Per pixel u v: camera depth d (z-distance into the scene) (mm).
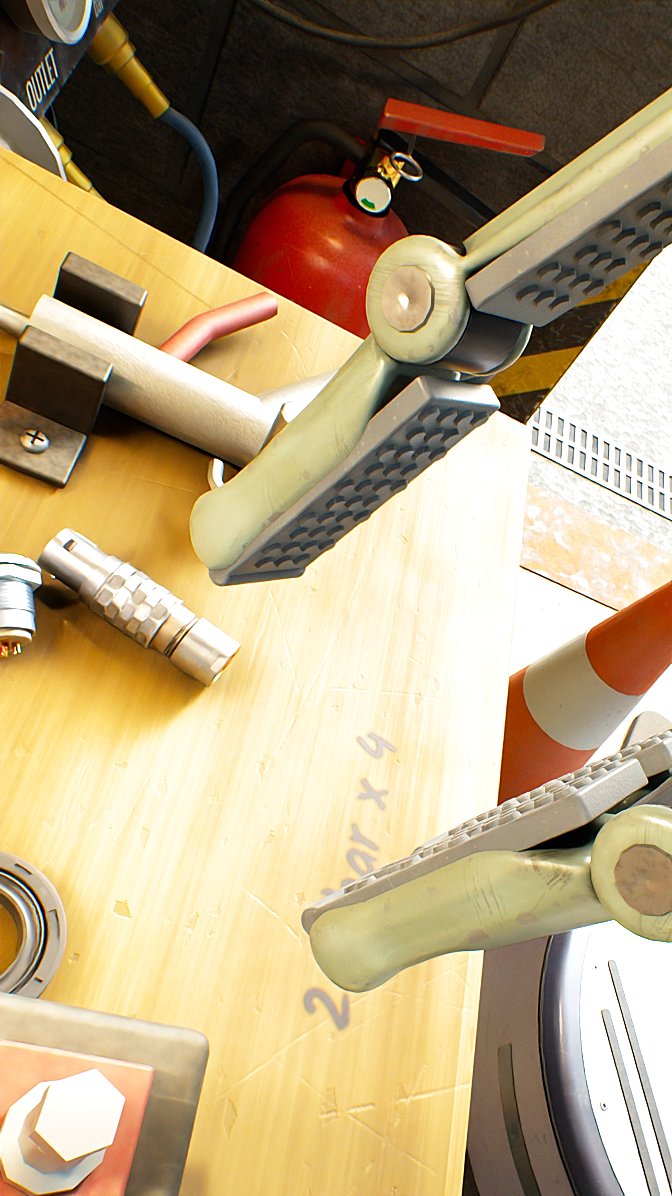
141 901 233
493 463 373
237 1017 231
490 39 812
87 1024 135
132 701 255
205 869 243
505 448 380
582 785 119
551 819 115
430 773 290
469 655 320
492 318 131
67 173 572
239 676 274
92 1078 114
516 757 1155
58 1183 120
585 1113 851
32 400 277
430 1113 242
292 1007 238
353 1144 230
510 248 121
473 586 336
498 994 981
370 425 135
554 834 115
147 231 341
